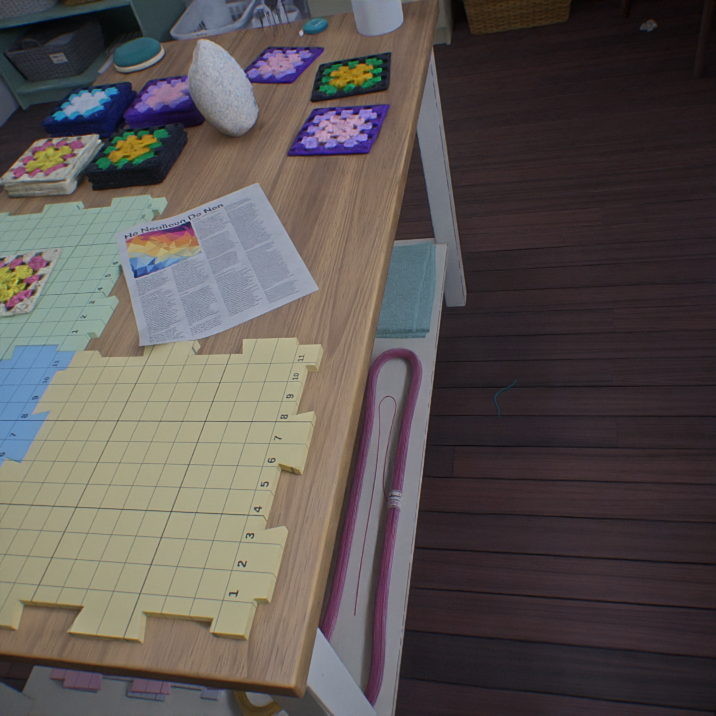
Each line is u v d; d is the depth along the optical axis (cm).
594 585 124.5
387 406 135.3
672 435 141.5
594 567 126.7
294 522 59.1
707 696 109.0
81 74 332.4
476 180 217.6
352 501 119.9
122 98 121.8
